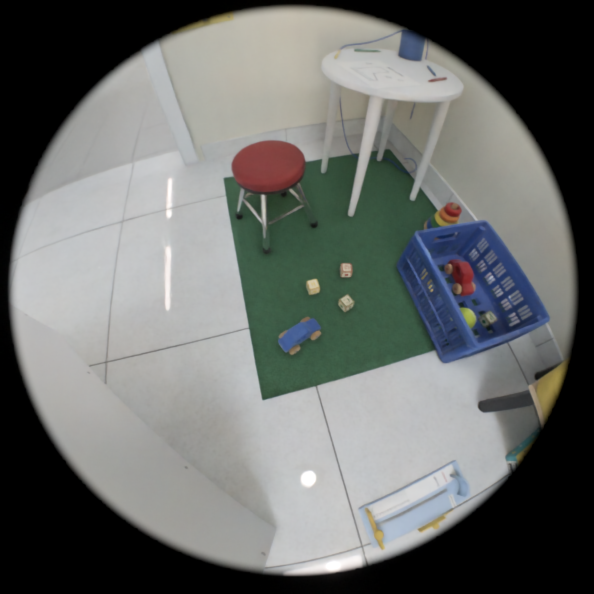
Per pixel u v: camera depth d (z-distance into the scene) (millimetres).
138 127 1372
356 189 821
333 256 840
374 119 621
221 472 558
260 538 417
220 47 763
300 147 1161
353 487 534
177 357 699
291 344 651
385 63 635
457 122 760
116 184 1101
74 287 828
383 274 800
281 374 662
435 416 599
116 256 887
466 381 635
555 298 578
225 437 597
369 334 706
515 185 627
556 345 583
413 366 664
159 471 440
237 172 677
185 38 697
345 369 662
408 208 938
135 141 1287
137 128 1366
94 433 399
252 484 545
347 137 1195
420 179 868
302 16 719
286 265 830
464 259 801
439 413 602
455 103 736
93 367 687
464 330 535
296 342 662
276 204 969
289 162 684
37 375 403
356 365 666
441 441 570
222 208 978
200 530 337
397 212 929
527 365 641
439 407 609
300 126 1113
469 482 515
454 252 804
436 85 560
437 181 939
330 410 621
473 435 569
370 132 652
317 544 477
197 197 1017
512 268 619
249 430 604
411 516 486
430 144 748
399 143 1104
